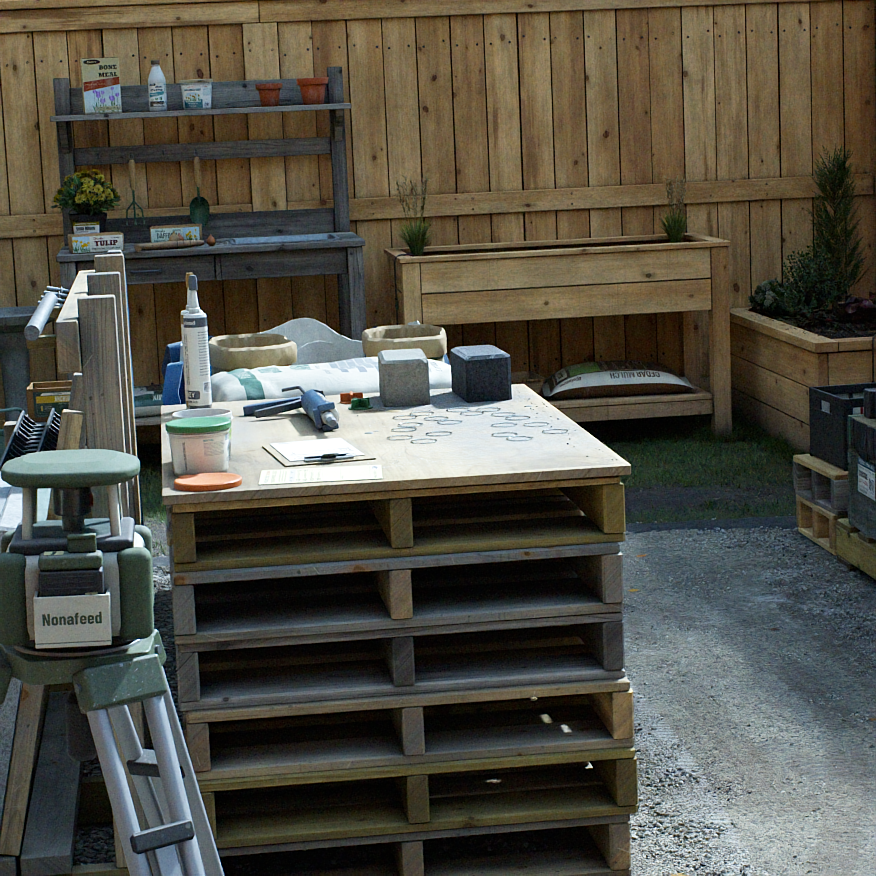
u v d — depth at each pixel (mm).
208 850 2564
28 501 2276
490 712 4583
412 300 8410
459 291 8434
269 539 4000
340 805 4045
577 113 9017
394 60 8889
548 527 3909
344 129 8799
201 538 4075
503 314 8468
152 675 2293
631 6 8963
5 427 6064
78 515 2319
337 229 8856
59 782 4227
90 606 2236
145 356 8939
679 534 6906
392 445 4119
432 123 8947
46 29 8676
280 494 3729
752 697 5049
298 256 8346
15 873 3811
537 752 3870
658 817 4260
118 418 3725
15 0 8631
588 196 9059
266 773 3815
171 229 8555
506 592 4040
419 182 8977
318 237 8723
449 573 4220
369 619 3803
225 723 4150
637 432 8942
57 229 8799
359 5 8820
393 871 3972
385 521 3882
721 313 8575
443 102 8940
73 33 8708
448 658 4070
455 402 4650
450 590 4076
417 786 3844
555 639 4192
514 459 3904
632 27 8993
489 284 8443
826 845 4058
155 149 8733
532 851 4112
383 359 4651
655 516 7200
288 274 8351
